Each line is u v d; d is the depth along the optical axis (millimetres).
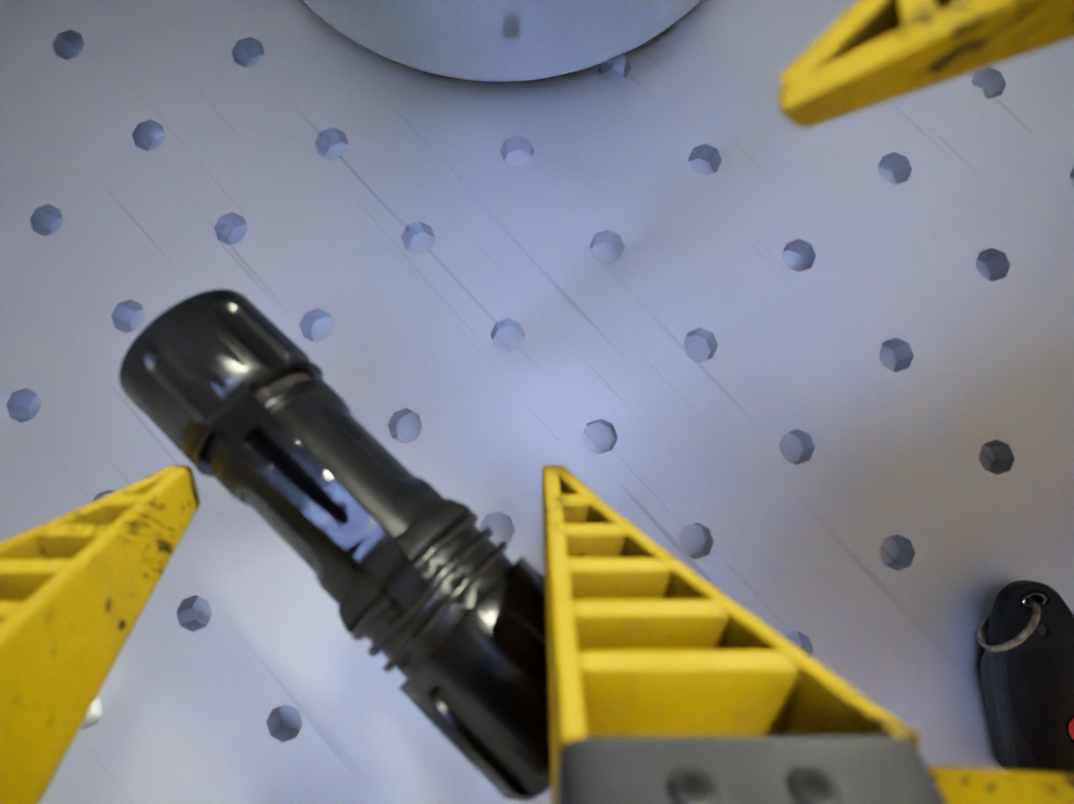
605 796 68
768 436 262
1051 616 240
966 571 256
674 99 277
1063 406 261
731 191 272
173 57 282
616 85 278
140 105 280
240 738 254
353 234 273
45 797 253
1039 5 67
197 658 257
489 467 263
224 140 278
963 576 256
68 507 264
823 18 279
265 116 279
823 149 273
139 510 119
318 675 256
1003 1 66
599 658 85
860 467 260
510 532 272
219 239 276
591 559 105
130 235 274
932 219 270
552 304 269
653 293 269
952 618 254
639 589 105
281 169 276
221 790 252
